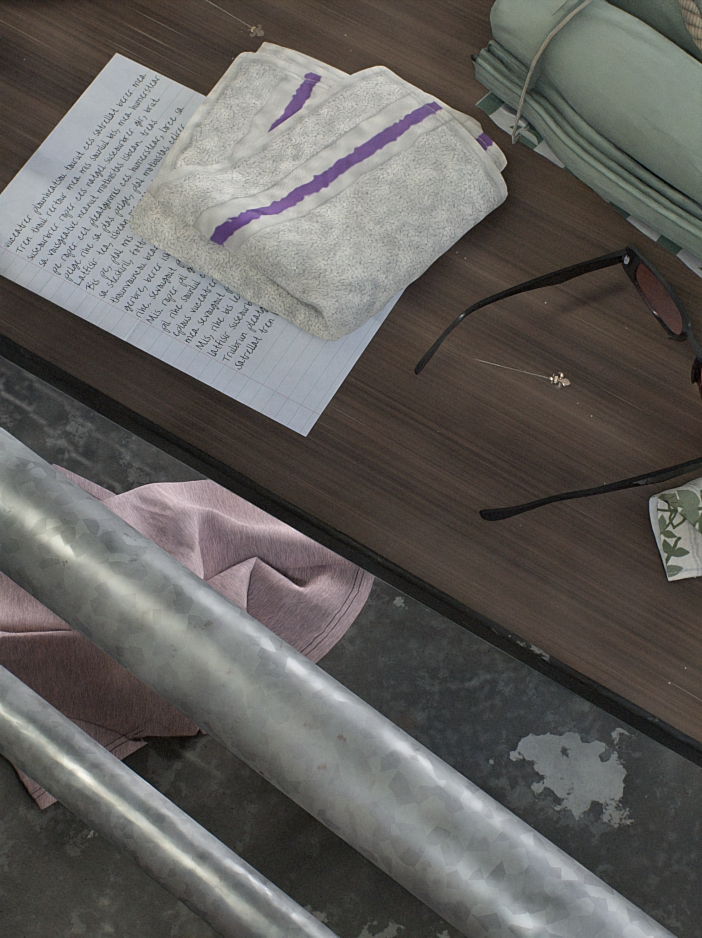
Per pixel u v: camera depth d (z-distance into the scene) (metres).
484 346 0.972
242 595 1.673
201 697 0.711
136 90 1.048
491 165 0.997
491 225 1.008
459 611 0.905
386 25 1.072
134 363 0.965
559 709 1.650
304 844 1.591
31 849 1.587
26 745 1.267
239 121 1.015
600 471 0.938
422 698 1.653
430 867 0.679
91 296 0.984
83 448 1.768
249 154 1.000
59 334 0.973
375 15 1.076
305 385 0.960
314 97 1.023
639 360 0.969
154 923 1.558
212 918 1.224
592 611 0.902
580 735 1.638
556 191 1.019
